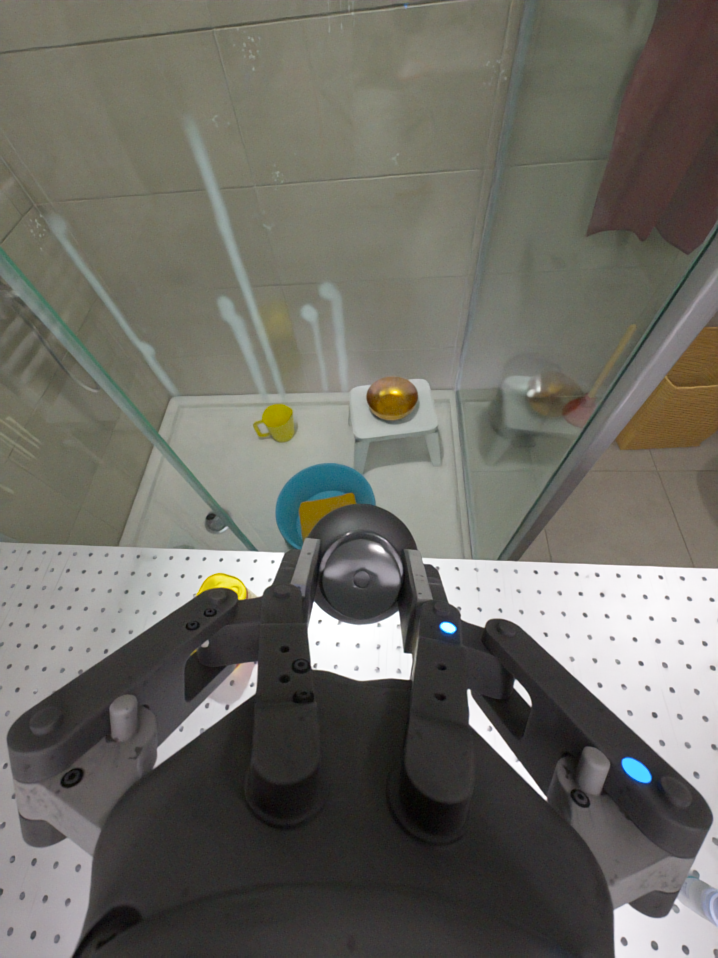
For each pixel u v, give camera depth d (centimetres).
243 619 12.1
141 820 6.6
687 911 37.7
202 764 7.6
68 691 8.6
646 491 151.2
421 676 9.4
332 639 52.4
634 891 7.4
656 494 150.2
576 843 7.0
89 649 55.1
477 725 46.3
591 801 8.3
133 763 8.1
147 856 6.2
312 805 7.0
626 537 143.3
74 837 7.5
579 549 142.6
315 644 52.3
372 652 51.2
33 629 56.6
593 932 5.9
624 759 8.4
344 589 14.5
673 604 50.9
